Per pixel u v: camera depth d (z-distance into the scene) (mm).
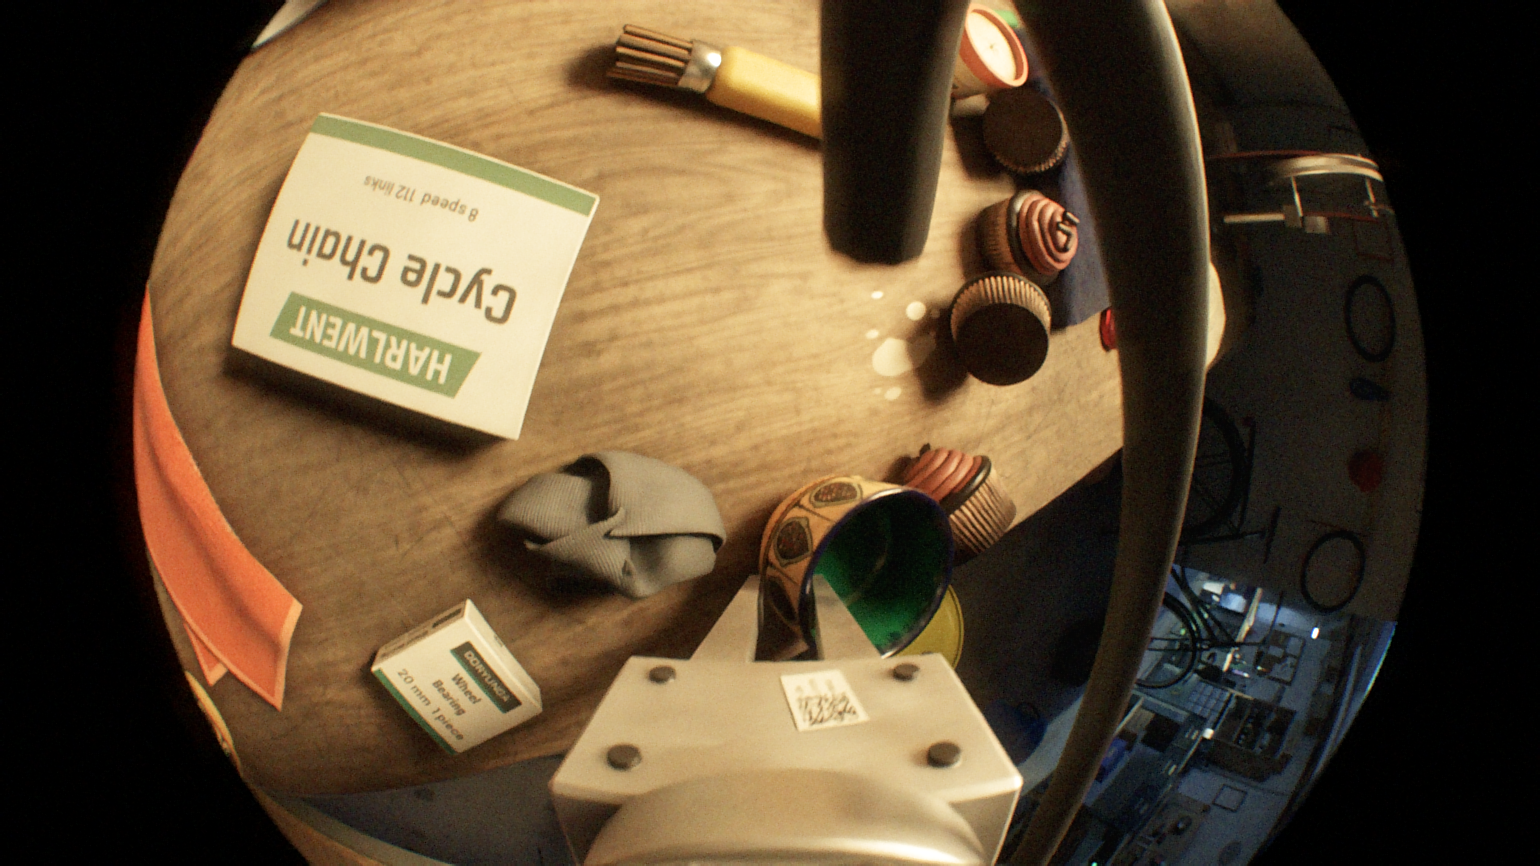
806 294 255
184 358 101
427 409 155
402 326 147
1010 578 1868
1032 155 272
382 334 143
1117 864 1917
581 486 190
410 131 154
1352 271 979
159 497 82
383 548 170
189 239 89
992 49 249
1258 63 456
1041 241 273
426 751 179
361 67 130
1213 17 376
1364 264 885
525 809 1029
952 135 294
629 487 190
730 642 154
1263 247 1438
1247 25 331
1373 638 1151
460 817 928
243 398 128
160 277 72
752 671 106
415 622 178
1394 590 695
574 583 210
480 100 167
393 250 141
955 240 302
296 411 145
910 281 287
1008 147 278
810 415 265
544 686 210
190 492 97
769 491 258
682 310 226
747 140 230
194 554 101
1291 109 568
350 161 124
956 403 316
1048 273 290
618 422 218
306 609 148
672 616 240
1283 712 2088
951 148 295
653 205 213
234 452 126
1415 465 641
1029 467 366
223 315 116
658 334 222
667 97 207
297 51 101
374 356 142
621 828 52
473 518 191
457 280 155
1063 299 341
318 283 126
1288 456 1543
